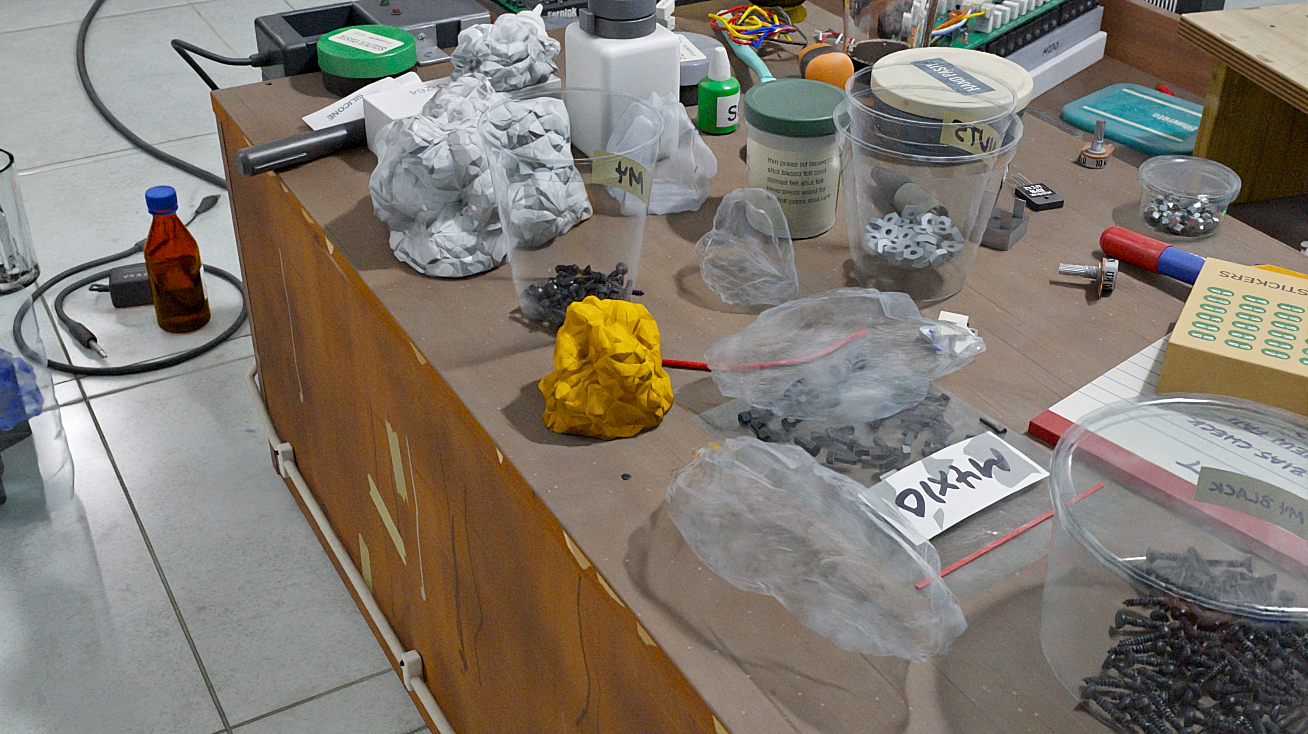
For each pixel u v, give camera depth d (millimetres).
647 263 851
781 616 598
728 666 573
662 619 596
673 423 714
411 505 874
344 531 1062
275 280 1043
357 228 883
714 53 986
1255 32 1498
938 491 657
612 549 633
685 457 690
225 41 2111
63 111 1887
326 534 1074
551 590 687
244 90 1065
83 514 1190
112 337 1421
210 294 1493
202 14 2204
